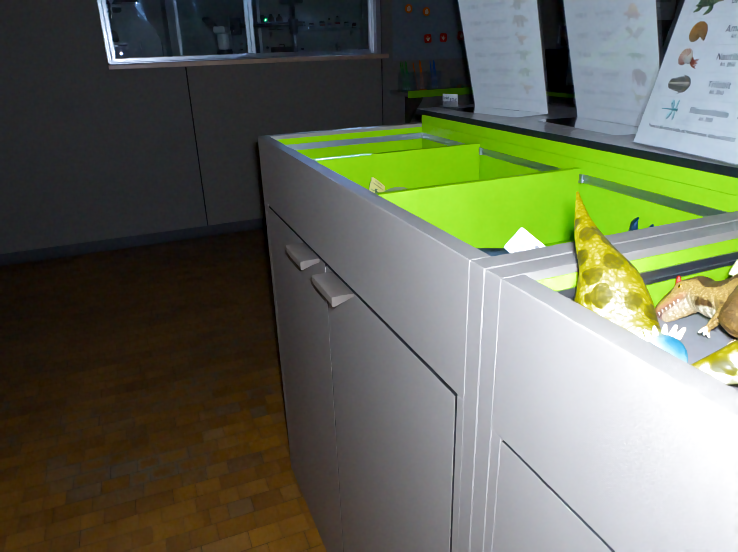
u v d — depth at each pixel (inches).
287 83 133.56
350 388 34.02
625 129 35.85
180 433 67.19
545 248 19.38
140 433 67.40
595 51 36.99
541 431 16.42
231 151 133.98
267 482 59.14
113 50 120.36
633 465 13.19
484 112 46.80
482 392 19.26
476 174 43.76
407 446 26.75
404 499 28.42
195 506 56.27
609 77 36.72
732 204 25.28
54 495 58.17
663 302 19.11
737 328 15.45
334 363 36.46
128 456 63.58
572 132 35.28
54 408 72.68
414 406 25.10
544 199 33.28
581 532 15.44
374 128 49.75
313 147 48.11
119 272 117.60
